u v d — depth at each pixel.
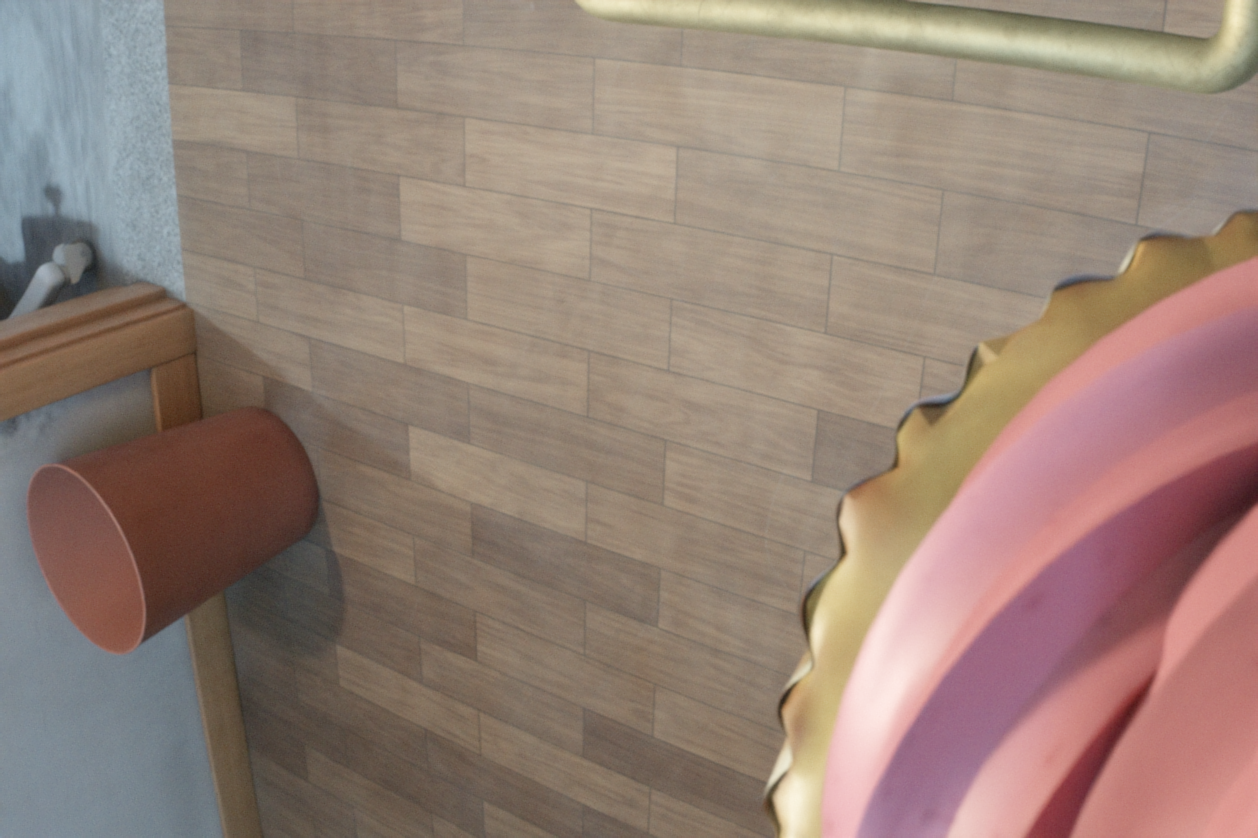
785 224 1.043
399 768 1.610
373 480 1.446
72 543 1.437
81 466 1.300
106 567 1.461
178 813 1.736
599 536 1.275
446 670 1.485
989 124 0.918
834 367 1.062
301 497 1.485
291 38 1.294
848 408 1.067
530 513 1.319
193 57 1.394
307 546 1.562
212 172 1.437
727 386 1.129
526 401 1.271
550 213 1.177
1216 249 0.058
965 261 0.965
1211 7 0.798
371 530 1.478
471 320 1.278
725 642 1.228
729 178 1.059
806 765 0.060
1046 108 0.889
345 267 1.358
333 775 1.709
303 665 1.657
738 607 1.204
